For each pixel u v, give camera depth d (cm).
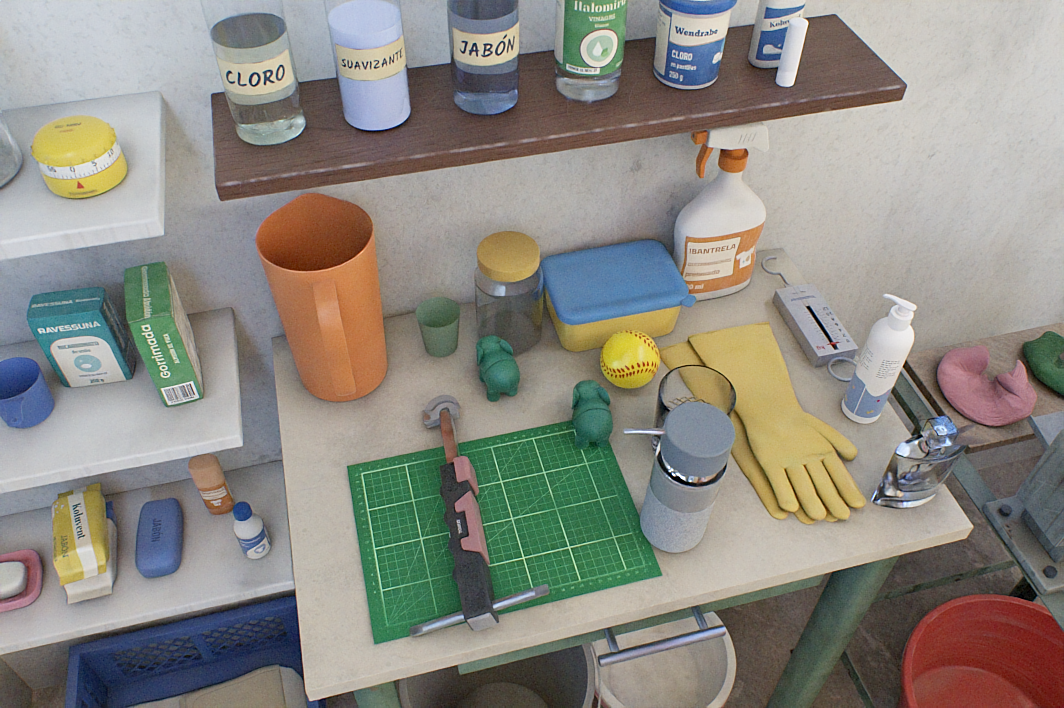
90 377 102.7
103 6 83.6
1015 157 130.3
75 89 88.4
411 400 110.5
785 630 174.0
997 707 164.0
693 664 166.7
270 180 82.9
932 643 161.3
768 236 128.8
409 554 95.8
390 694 99.6
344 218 103.1
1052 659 158.6
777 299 121.1
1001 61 116.5
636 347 107.2
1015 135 127.0
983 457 196.3
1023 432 115.7
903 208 131.9
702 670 165.0
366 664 88.0
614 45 87.4
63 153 75.5
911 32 109.5
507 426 107.9
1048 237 145.9
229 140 86.5
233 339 109.0
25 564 123.6
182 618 160.5
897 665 169.5
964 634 162.8
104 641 155.6
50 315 95.5
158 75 89.5
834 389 112.2
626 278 115.1
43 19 83.1
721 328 119.2
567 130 88.1
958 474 113.2
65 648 157.8
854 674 149.6
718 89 93.3
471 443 105.8
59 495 124.5
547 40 97.8
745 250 118.1
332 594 93.0
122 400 102.3
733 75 95.2
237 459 133.8
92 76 87.9
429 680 150.4
